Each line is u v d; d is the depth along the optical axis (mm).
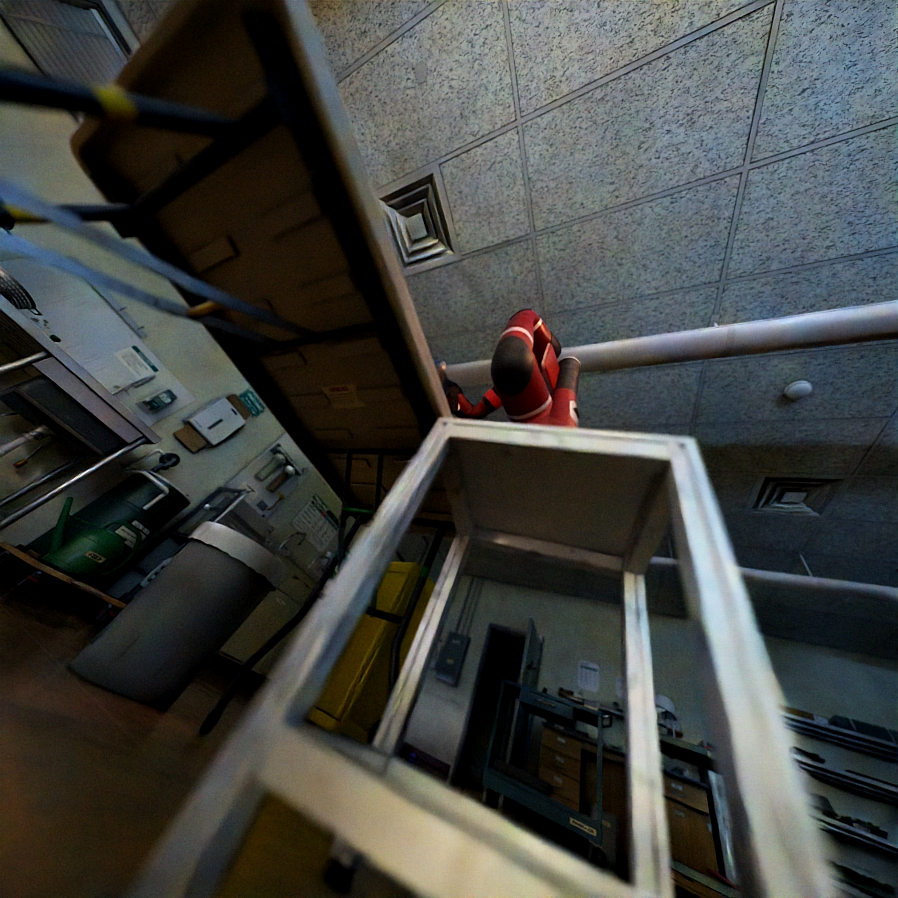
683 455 451
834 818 2963
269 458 3160
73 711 532
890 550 2961
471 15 1698
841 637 3997
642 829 405
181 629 834
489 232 2346
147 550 2307
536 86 1789
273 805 563
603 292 2354
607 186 1963
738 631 276
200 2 385
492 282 2574
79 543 1615
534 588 5993
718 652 267
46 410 1583
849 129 1538
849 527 2947
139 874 282
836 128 1548
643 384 2710
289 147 481
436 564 6298
